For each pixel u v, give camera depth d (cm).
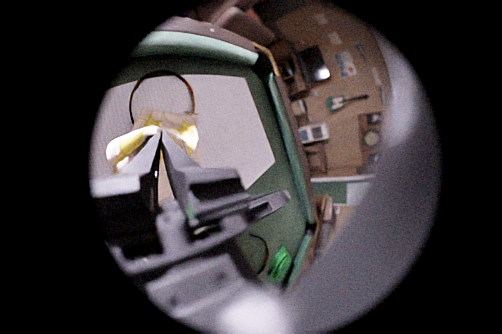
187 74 18.2
